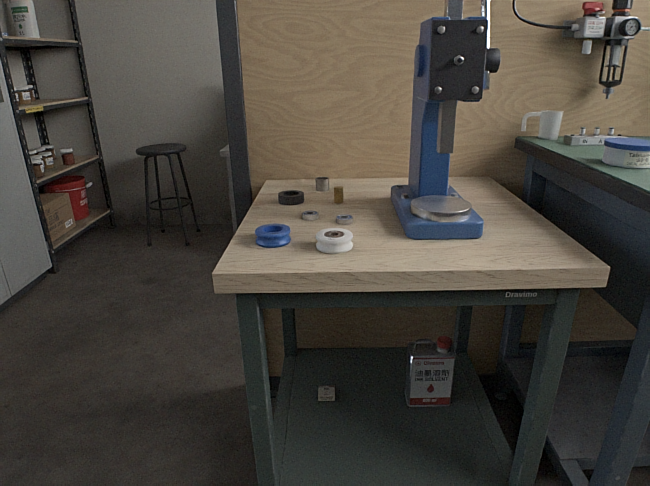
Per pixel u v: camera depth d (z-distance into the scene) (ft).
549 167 3.486
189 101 9.391
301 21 3.605
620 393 2.583
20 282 7.004
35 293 7.314
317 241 2.633
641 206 2.250
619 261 2.824
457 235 2.600
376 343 4.763
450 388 3.730
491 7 3.539
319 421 3.680
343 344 4.773
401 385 4.074
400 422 3.646
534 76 3.733
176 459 4.126
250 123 3.920
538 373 2.609
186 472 3.987
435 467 3.216
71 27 8.847
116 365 5.480
